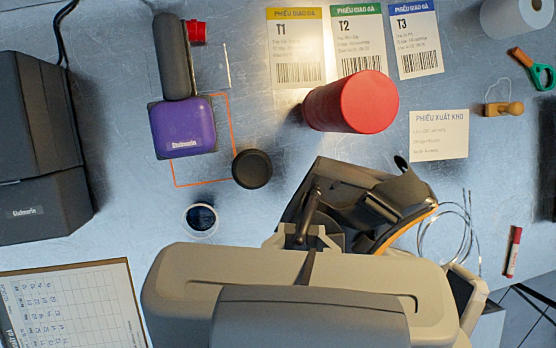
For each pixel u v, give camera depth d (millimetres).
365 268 216
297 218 315
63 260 575
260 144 610
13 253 555
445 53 650
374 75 382
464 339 182
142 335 624
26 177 399
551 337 2084
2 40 495
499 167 722
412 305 191
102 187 569
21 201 442
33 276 566
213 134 372
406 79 643
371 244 330
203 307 169
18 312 570
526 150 730
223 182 609
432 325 175
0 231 442
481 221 737
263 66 588
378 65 626
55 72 484
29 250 560
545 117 726
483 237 746
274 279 204
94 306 597
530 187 750
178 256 218
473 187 716
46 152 432
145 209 590
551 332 2074
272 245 246
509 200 743
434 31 636
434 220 705
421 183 310
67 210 468
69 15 511
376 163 661
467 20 647
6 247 551
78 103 538
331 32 600
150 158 577
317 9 587
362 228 323
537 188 756
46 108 446
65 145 491
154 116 350
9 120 381
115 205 578
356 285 202
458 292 484
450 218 718
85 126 547
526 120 716
